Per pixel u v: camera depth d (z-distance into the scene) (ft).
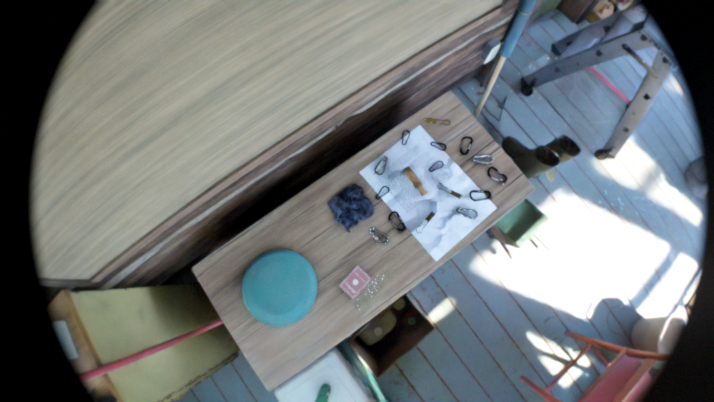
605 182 5.395
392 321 4.283
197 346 3.733
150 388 2.594
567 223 5.232
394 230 3.375
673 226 5.208
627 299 4.933
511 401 4.609
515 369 4.721
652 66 3.506
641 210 5.279
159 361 2.958
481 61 4.983
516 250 5.137
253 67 1.767
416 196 3.456
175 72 1.435
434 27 2.662
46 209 1.473
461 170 3.521
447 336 4.846
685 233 5.174
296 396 3.619
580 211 5.278
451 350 4.798
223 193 3.273
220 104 1.850
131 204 2.054
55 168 1.333
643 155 5.519
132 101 1.396
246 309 3.195
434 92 4.877
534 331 4.848
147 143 1.700
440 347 4.810
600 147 5.545
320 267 3.290
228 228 4.330
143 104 1.458
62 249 1.852
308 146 3.796
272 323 3.084
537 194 5.345
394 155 3.560
